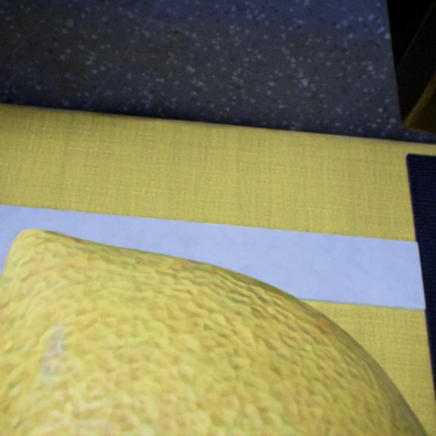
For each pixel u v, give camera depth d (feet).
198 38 0.914
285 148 0.969
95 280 0.323
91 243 0.346
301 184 0.940
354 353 0.328
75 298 0.316
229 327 0.306
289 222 0.907
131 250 0.347
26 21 0.906
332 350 0.319
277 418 0.286
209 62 0.936
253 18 0.894
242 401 0.286
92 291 0.318
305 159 0.962
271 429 0.283
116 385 0.286
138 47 0.925
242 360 0.296
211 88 0.962
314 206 0.923
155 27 0.906
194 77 0.951
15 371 0.304
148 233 0.877
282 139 0.977
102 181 0.918
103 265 0.330
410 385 0.806
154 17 0.897
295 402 0.292
